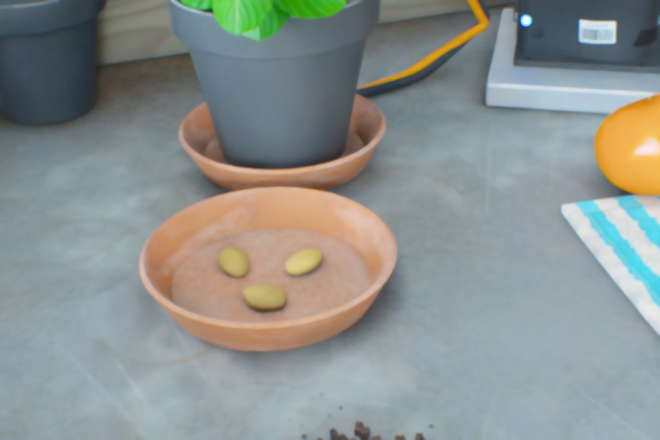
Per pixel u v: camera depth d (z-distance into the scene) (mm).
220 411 397
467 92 648
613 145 505
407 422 388
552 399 396
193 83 675
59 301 464
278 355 425
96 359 427
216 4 446
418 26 752
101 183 560
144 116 633
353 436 382
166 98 655
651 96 528
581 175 550
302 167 545
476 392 401
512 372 411
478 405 395
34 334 443
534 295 456
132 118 631
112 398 405
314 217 501
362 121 590
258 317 442
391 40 730
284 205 504
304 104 518
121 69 699
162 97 657
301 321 411
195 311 447
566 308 447
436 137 595
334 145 550
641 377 406
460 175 554
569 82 617
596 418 386
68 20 585
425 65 664
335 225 495
